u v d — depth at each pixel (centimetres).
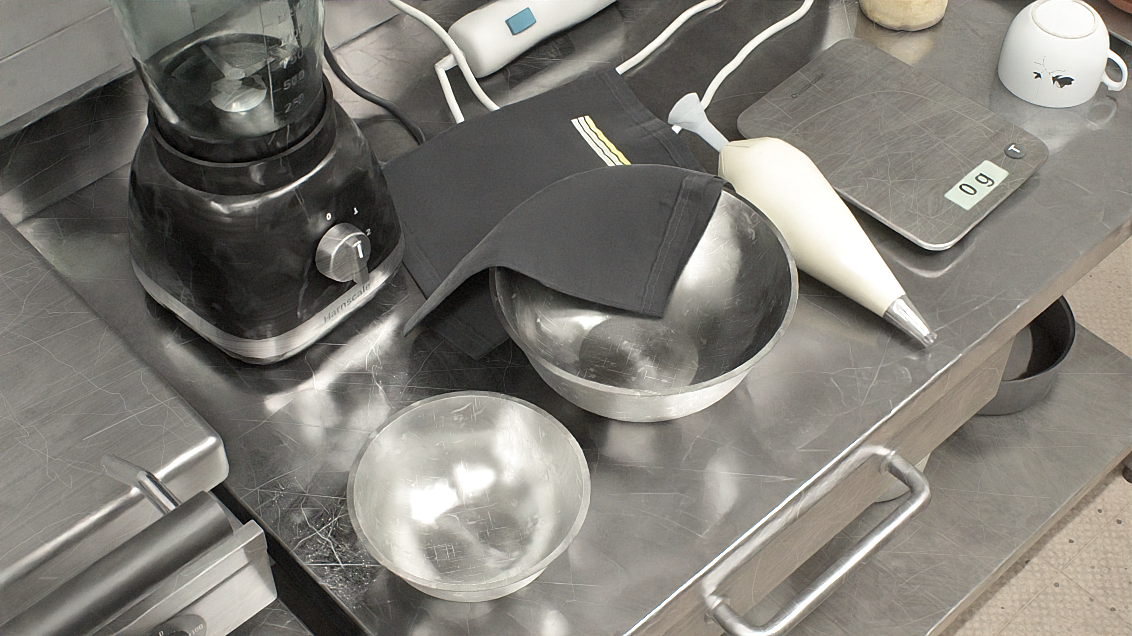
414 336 125.5
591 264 123.8
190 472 94.0
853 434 119.6
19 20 124.4
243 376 122.8
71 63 130.2
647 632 110.3
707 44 148.6
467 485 115.1
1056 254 131.6
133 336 125.3
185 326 126.0
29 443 94.0
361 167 119.2
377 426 119.8
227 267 115.7
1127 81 145.6
